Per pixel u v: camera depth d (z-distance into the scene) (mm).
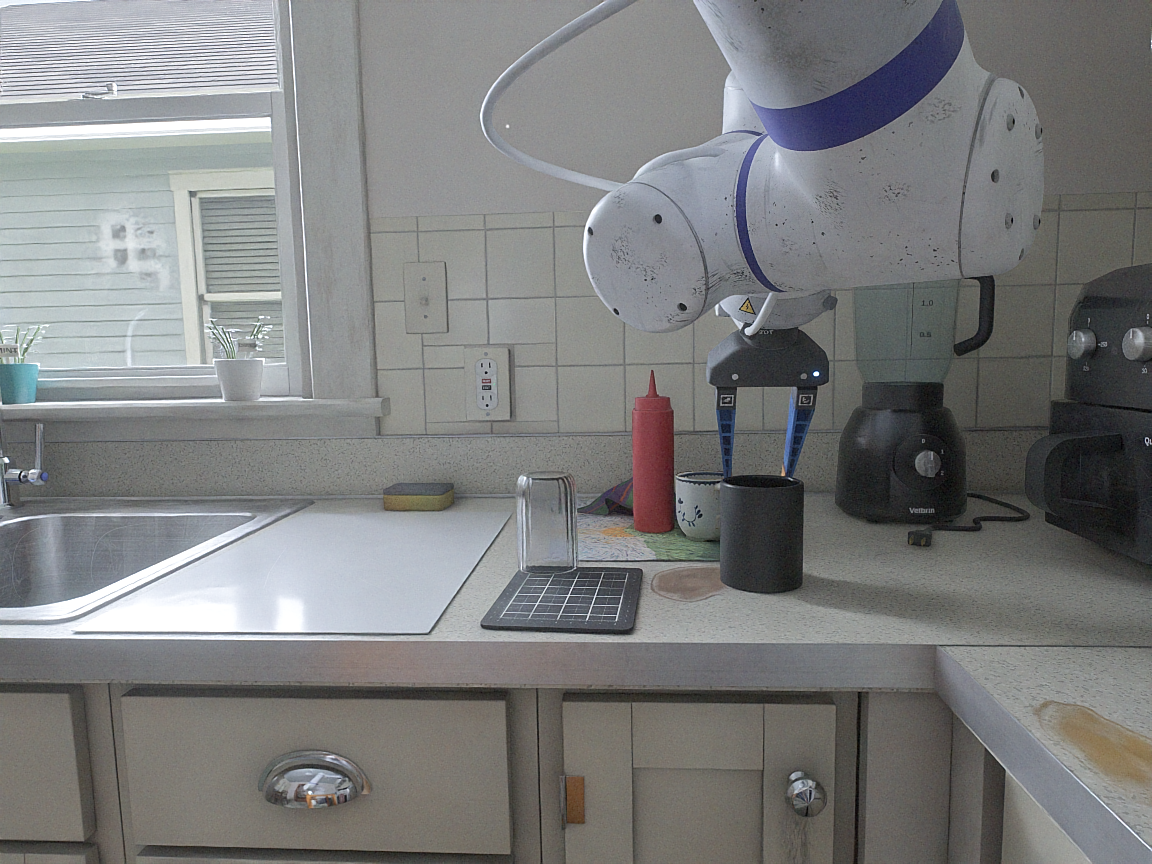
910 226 388
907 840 640
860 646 596
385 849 678
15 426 1279
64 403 1265
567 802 659
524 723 676
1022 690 511
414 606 700
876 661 597
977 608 671
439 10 1174
